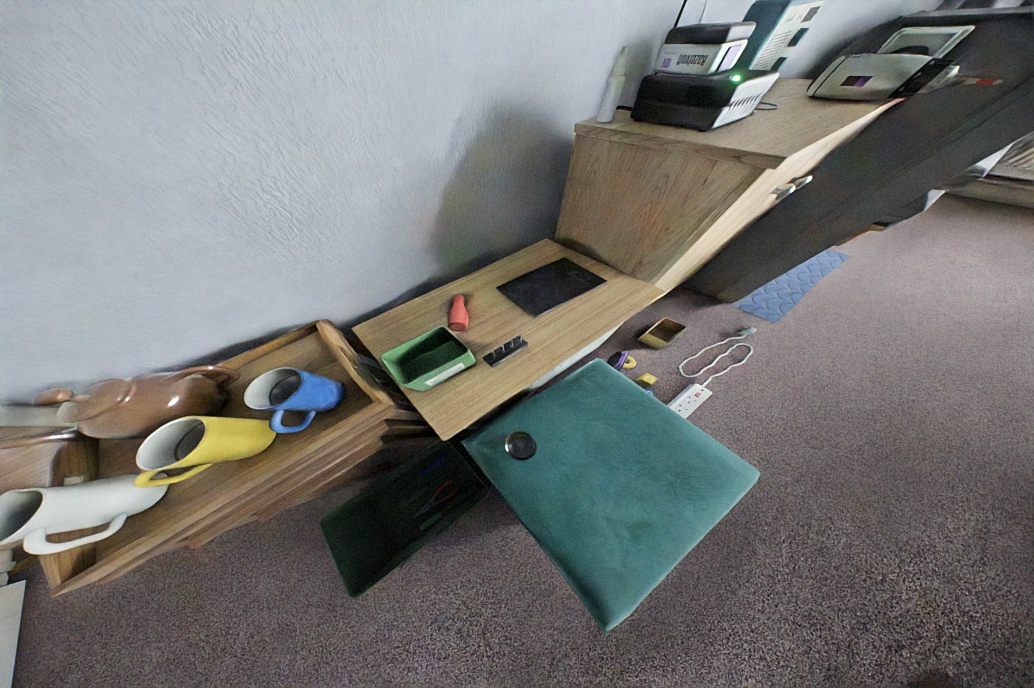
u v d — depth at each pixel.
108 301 0.321
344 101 0.300
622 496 0.371
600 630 0.534
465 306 0.551
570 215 0.618
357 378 0.376
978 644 0.493
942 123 0.483
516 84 0.394
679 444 0.407
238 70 0.242
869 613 0.525
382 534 0.639
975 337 0.897
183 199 0.288
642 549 0.334
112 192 0.257
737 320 1.009
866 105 0.401
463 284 0.597
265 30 0.233
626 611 0.304
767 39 0.418
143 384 0.319
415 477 0.732
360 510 0.647
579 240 0.660
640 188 0.455
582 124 0.437
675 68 0.359
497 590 0.581
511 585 0.585
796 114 0.396
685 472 0.382
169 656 0.550
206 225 0.317
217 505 0.310
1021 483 0.640
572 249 0.705
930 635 0.503
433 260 0.596
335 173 0.351
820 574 0.564
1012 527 0.591
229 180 0.297
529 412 0.456
